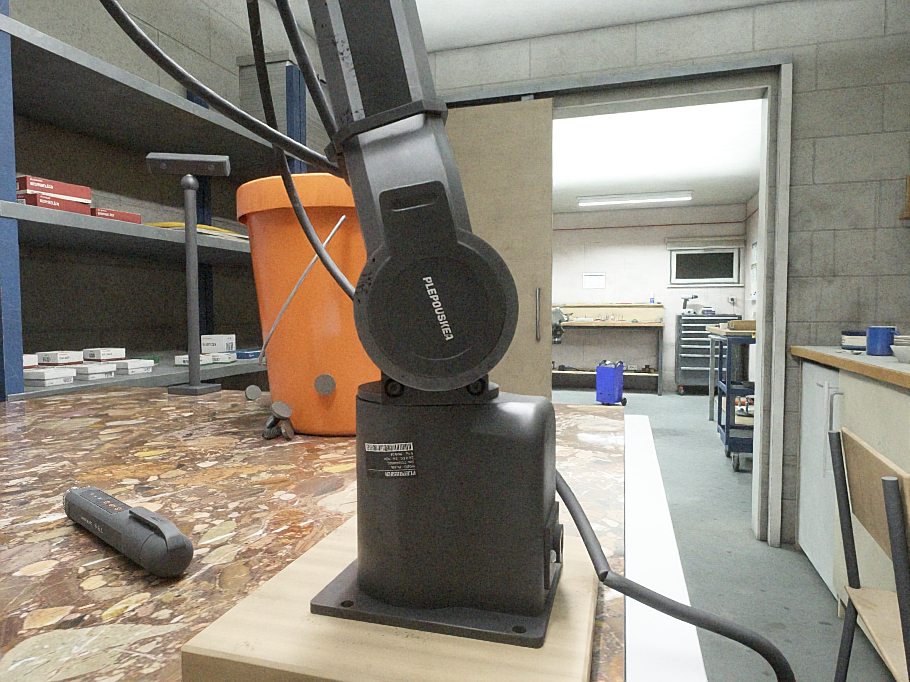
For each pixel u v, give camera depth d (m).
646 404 6.517
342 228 0.597
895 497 0.903
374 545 0.237
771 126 2.568
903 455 1.475
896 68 2.419
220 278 2.264
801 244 2.555
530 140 2.835
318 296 0.609
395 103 0.225
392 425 0.229
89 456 0.552
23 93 1.372
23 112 1.503
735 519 2.932
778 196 2.520
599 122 4.159
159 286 1.979
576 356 8.014
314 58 2.884
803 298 2.563
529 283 2.871
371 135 0.221
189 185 0.956
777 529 2.583
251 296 2.445
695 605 2.078
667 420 5.568
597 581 0.275
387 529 0.232
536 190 2.838
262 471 0.500
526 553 0.223
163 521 0.307
